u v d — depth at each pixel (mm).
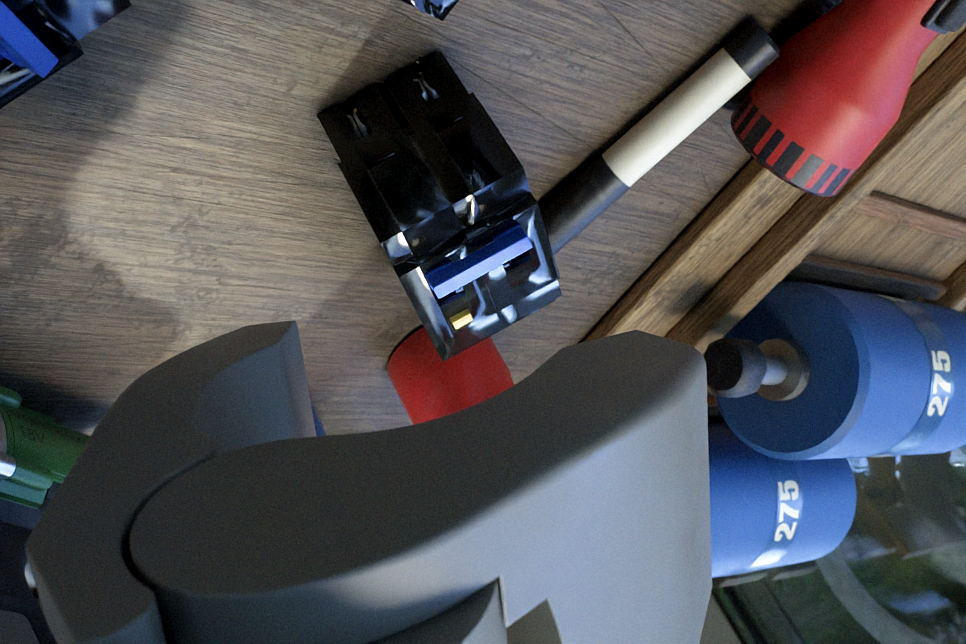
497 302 401
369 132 388
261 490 175
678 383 211
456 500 167
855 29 447
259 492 175
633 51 442
